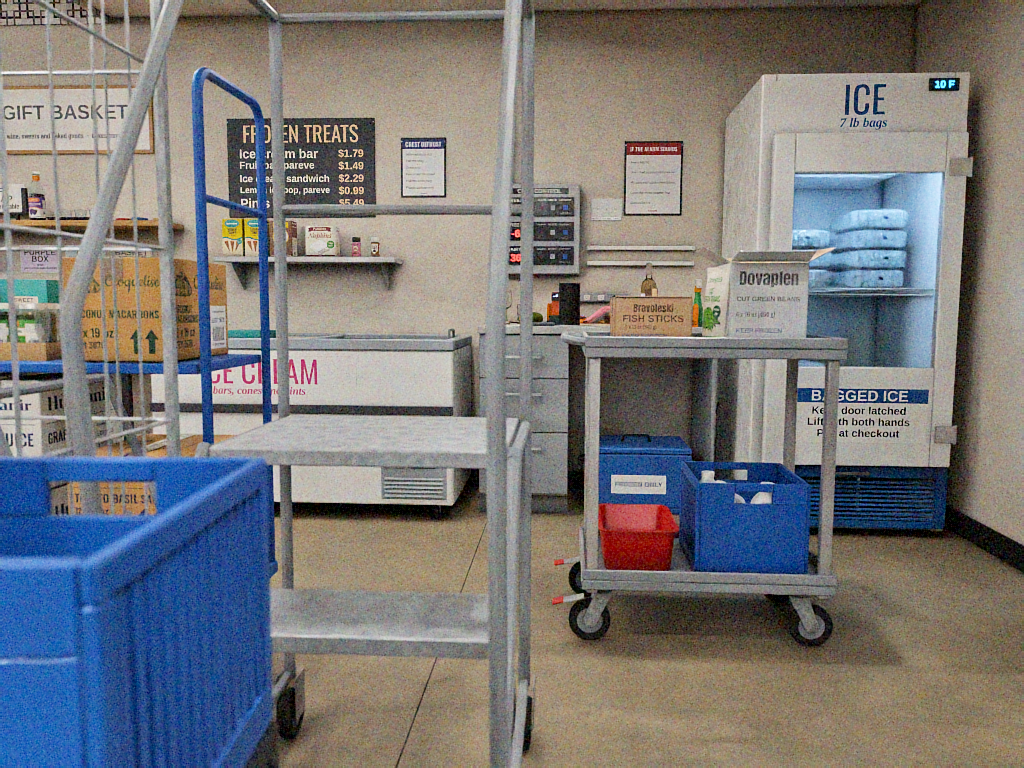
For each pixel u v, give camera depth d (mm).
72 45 4184
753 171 3387
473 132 4108
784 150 3209
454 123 4110
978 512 3288
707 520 2299
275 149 1672
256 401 3566
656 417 4195
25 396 1952
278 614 1251
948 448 3286
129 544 512
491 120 4097
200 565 634
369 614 1253
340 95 4129
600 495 3753
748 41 3988
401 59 4094
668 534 2326
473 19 1632
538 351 3616
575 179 4102
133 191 1255
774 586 2245
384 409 3524
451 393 3513
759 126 3289
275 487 3600
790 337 2382
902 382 3271
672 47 4011
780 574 2245
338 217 4191
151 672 551
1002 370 3120
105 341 1182
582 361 4190
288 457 1335
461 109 4101
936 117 3222
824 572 2247
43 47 4194
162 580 567
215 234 4237
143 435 1292
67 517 789
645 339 2200
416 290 4204
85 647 473
